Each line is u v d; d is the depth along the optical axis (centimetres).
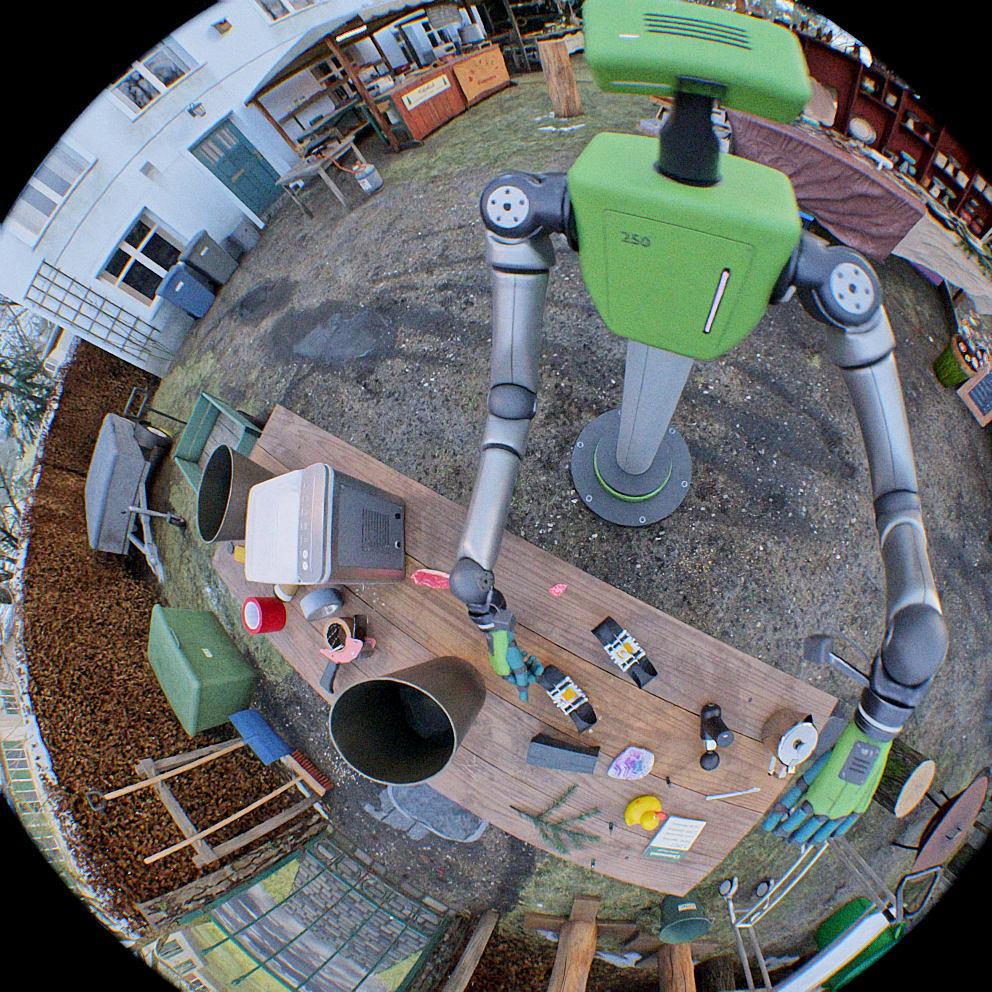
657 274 35.7
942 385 100.6
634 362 67.4
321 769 161.5
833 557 118.1
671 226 27.6
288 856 110.4
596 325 167.8
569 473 157.6
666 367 61.6
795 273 25.3
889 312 118.8
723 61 6.8
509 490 58.9
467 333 186.4
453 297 195.3
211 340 291.6
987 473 79.4
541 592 76.6
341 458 97.6
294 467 102.7
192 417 176.1
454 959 85.7
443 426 178.3
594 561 148.0
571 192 30.4
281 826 132.2
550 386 167.6
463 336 186.7
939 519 96.4
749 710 59.3
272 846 109.7
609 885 110.3
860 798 13.2
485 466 59.0
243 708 176.7
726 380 145.8
